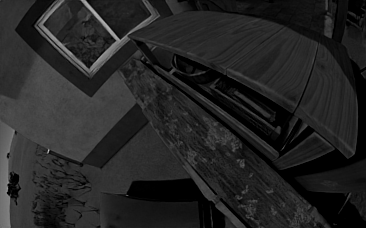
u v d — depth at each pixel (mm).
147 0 1189
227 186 381
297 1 1863
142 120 1989
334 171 98
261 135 469
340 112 81
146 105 838
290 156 206
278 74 171
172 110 688
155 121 702
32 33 651
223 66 224
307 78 143
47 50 842
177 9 1383
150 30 608
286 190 261
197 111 611
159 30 549
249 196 324
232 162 420
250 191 332
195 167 482
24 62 713
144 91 923
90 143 1653
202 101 556
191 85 822
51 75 980
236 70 207
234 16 464
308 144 130
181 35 408
